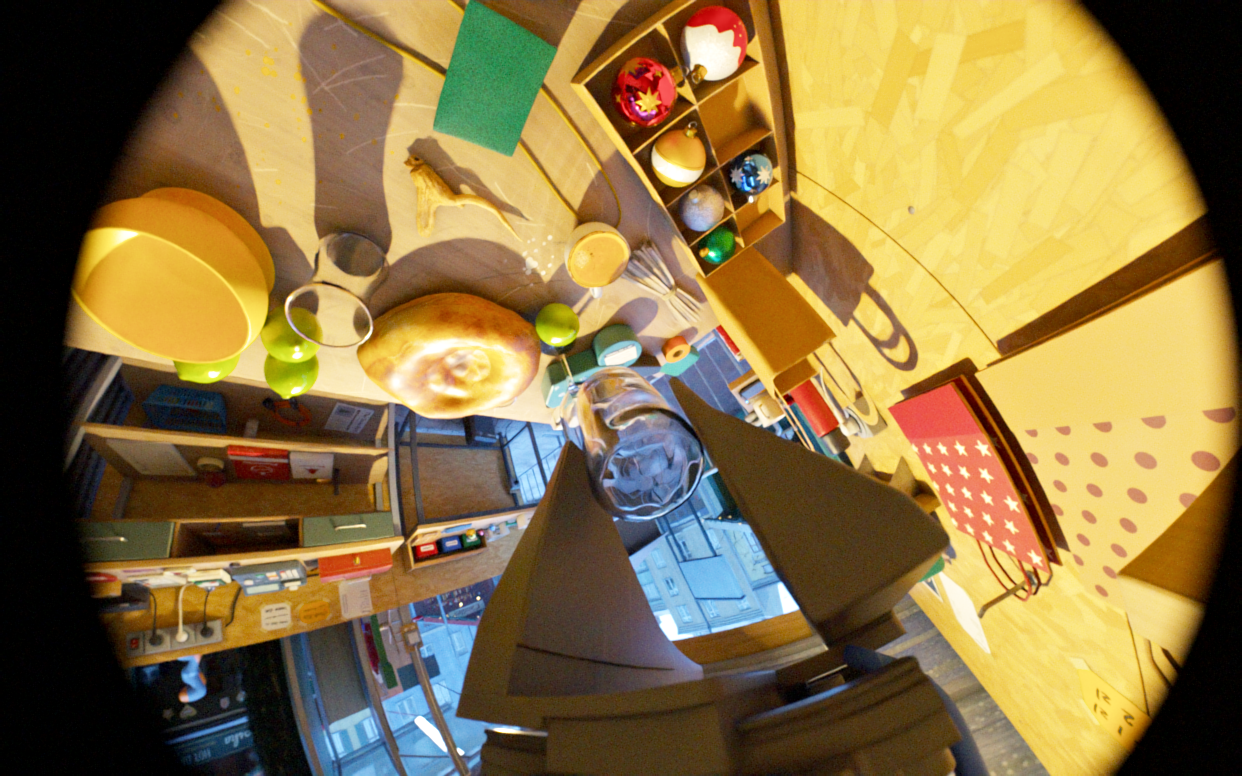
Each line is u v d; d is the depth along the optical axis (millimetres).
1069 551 93
